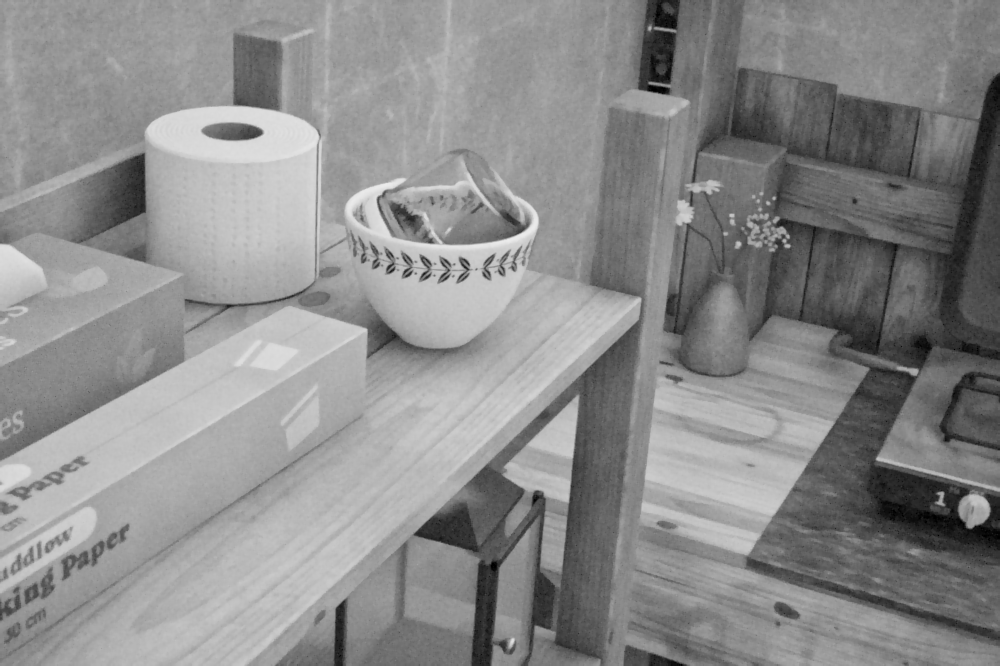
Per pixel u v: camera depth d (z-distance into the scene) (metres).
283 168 1.030
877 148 2.236
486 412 0.943
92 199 1.055
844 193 2.235
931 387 1.998
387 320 1.004
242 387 0.831
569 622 1.243
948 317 2.118
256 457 0.839
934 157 2.206
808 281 2.347
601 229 1.113
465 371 0.990
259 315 1.045
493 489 1.127
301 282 1.078
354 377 0.908
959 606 1.701
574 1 1.934
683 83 2.165
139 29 1.188
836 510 1.867
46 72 1.107
